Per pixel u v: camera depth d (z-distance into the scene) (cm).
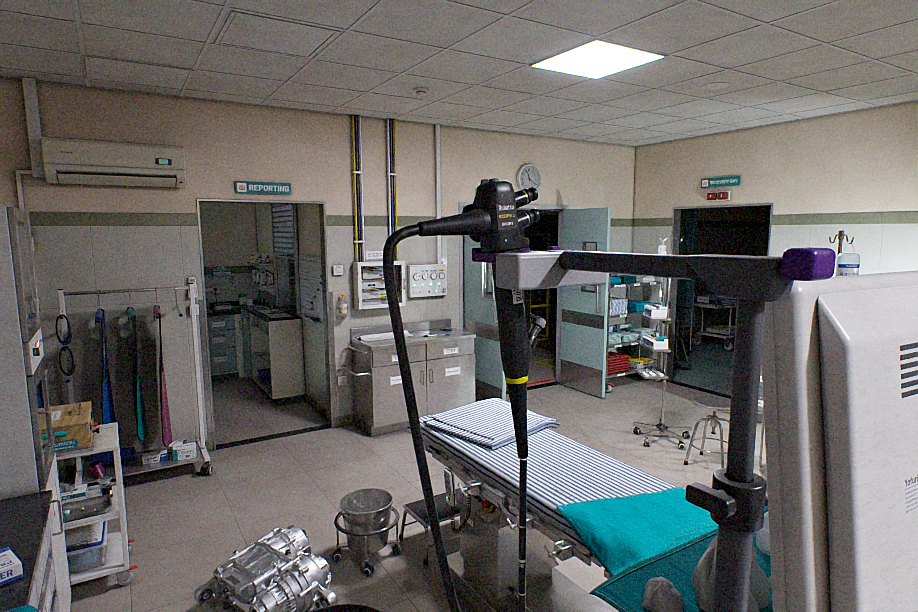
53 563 225.9
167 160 420.1
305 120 490.5
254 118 468.5
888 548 53.3
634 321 730.1
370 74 379.3
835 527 52.0
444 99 450.7
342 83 402.0
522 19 280.9
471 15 276.3
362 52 332.7
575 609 259.2
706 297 862.6
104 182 409.3
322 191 505.6
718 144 612.0
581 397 630.4
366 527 306.6
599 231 609.0
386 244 60.4
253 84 403.8
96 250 420.8
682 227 866.5
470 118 527.1
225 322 703.2
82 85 403.2
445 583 72.4
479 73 377.9
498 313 69.2
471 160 583.6
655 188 686.7
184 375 462.7
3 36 303.2
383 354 502.1
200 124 448.0
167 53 333.1
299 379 613.9
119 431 442.6
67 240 410.7
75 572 287.6
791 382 52.0
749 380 46.1
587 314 634.2
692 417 561.6
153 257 441.0
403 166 544.2
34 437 219.2
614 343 655.5
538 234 928.1
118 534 323.6
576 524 198.1
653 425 506.4
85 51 328.8
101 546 311.3
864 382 51.2
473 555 280.8
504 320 68.6
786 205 555.6
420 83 402.9
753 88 420.8
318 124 496.8
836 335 50.9
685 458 447.9
